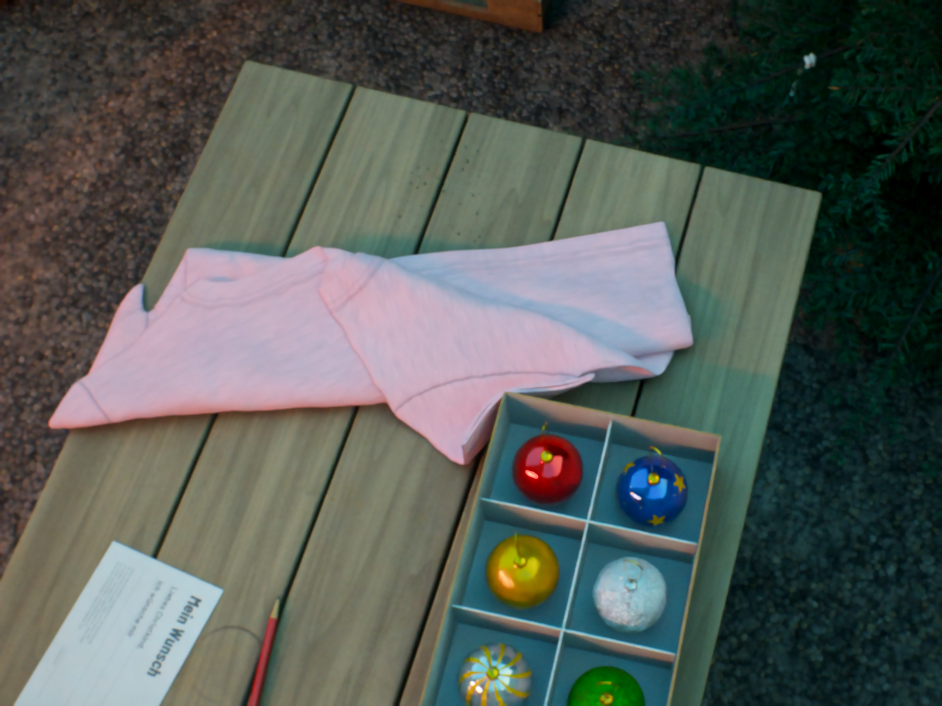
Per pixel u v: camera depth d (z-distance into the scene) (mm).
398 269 1142
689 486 1095
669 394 1134
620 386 1137
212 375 1112
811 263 1726
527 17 2308
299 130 1247
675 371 1143
